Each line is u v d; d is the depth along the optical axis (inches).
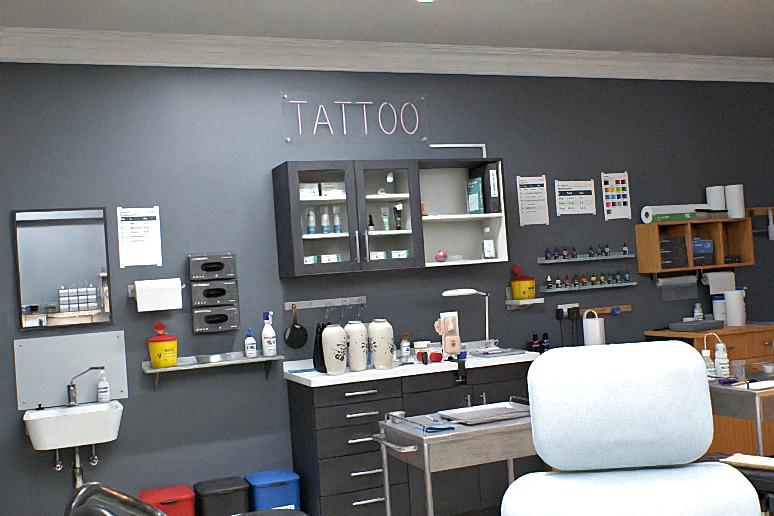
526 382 182.69
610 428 59.65
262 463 180.14
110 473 168.59
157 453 172.15
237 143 181.22
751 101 236.46
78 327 167.57
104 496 61.83
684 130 227.06
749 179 234.89
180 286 170.62
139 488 170.53
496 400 179.74
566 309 207.40
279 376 182.38
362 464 167.82
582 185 213.92
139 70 174.23
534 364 62.21
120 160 172.01
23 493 162.51
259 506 168.59
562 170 211.91
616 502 59.45
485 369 179.09
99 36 167.98
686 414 59.69
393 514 169.81
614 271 216.46
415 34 185.29
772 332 210.53
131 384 170.85
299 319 184.62
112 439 156.33
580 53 210.31
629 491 59.85
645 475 60.75
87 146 169.74
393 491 170.03
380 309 191.85
